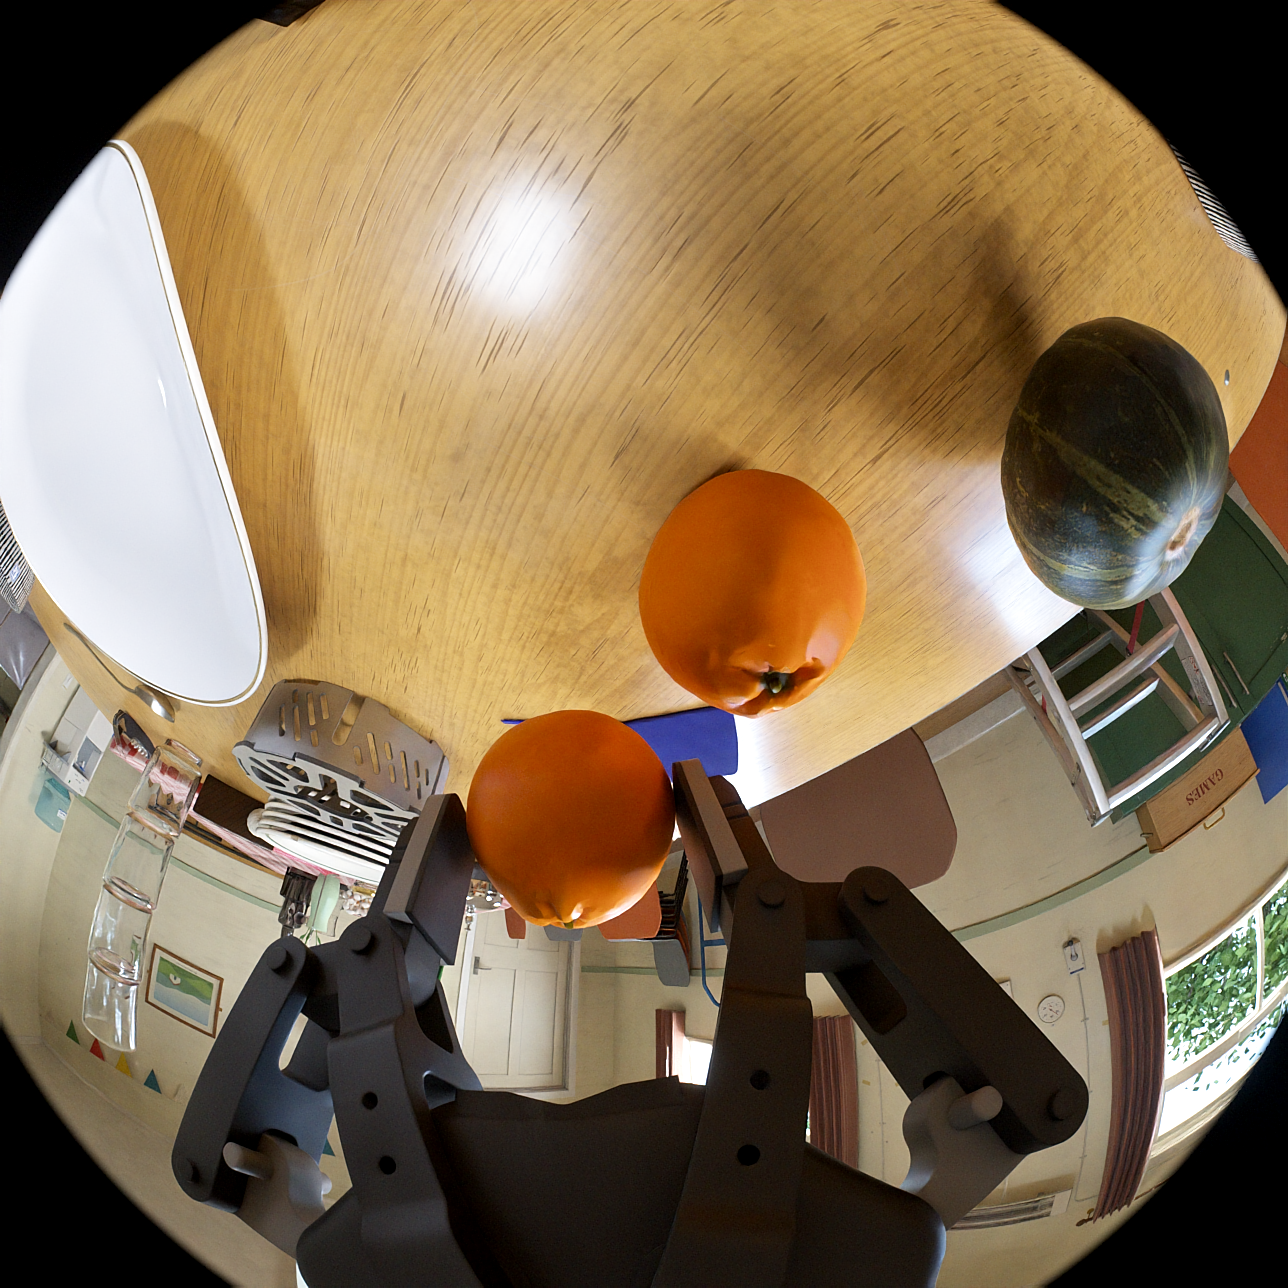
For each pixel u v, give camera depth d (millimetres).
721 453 89
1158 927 440
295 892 914
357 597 122
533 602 126
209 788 302
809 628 69
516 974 2635
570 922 77
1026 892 1020
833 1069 1198
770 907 55
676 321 67
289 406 70
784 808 732
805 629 69
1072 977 671
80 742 893
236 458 76
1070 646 946
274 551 104
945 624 131
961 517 97
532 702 169
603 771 80
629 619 132
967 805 1417
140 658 114
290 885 936
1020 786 1227
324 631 134
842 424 81
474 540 108
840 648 75
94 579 83
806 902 60
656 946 2519
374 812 177
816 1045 1348
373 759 222
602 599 125
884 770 572
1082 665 890
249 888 1736
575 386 77
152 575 92
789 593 66
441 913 69
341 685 162
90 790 1048
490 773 83
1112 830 792
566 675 155
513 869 75
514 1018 2394
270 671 154
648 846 81
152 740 262
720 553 69
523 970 2687
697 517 74
